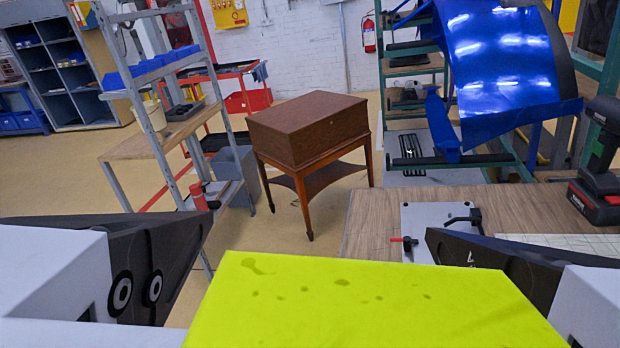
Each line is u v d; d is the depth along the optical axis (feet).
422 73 9.021
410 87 10.932
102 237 0.179
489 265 0.263
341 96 7.141
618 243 2.153
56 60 15.842
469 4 3.669
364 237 2.590
